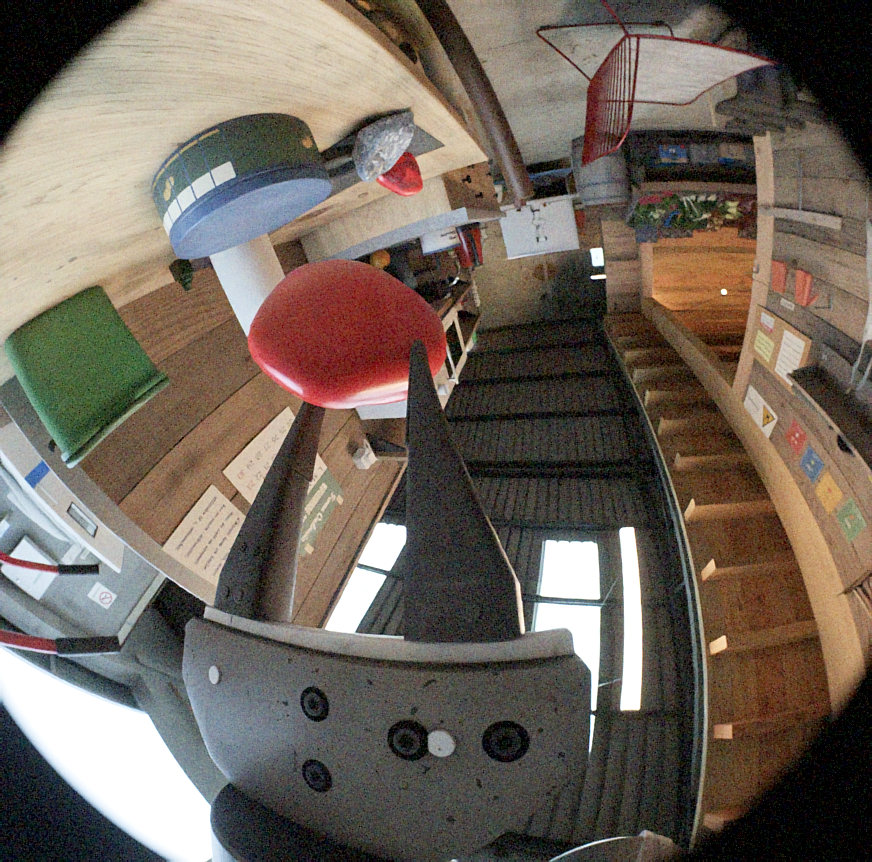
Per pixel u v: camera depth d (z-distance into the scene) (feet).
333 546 3.330
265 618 0.225
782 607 2.513
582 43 1.946
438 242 2.741
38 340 0.562
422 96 0.676
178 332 1.779
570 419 21.935
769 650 2.157
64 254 0.434
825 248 1.584
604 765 4.621
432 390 0.317
